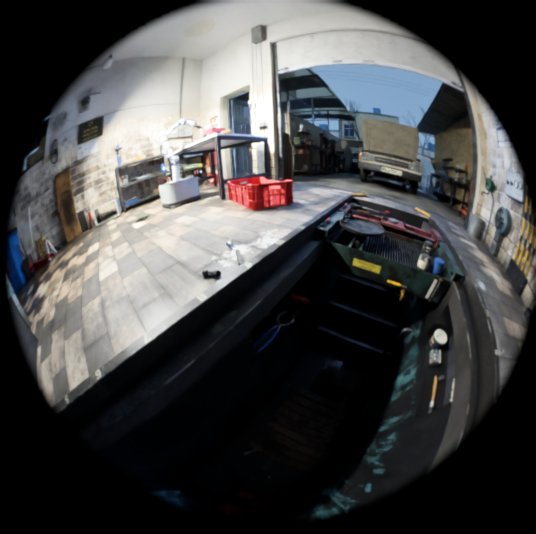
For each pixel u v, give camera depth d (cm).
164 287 57.1
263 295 59.7
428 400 33.8
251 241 86.6
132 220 157.3
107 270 67.4
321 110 518.8
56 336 22.1
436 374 43.4
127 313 44.1
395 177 308.6
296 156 416.3
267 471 58.5
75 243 126.4
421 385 43.1
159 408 27.9
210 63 192.1
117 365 23.8
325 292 148.6
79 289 51.1
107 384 19.7
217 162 159.0
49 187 74.9
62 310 35.2
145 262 73.3
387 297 148.8
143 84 137.3
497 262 51.3
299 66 147.3
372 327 153.3
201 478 40.6
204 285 58.3
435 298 64.8
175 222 124.9
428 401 33.4
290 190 141.5
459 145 184.2
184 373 35.2
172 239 95.3
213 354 43.8
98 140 135.1
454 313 44.3
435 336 56.8
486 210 76.4
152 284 58.4
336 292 187.2
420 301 97.8
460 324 36.0
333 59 113.5
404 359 81.4
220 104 254.9
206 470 51.5
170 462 28.6
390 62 67.9
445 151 300.9
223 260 72.2
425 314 80.0
